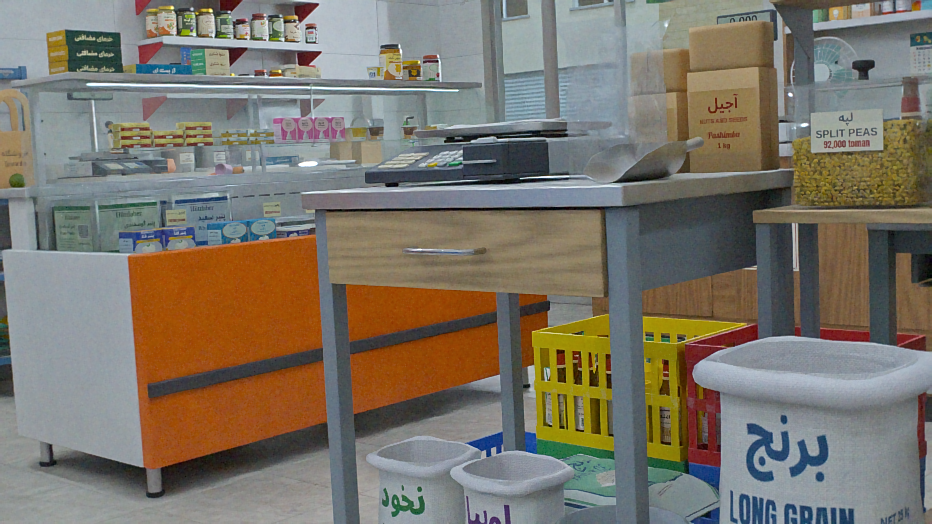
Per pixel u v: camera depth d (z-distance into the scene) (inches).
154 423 121.44
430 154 79.10
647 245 65.27
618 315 61.91
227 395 128.60
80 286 127.50
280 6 248.39
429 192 69.20
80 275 127.27
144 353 120.43
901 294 140.45
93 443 129.03
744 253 74.15
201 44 221.63
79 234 130.19
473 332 160.48
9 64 202.26
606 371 98.88
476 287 68.08
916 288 139.15
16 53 203.20
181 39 218.14
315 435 150.35
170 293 122.62
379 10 271.03
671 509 77.04
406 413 160.81
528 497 71.19
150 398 121.01
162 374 122.07
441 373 155.62
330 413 78.50
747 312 154.64
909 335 91.52
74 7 211.56
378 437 147.60
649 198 61.96
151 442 121.28
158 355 121.64
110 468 138.43
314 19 255.81
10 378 203.71
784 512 58.36
